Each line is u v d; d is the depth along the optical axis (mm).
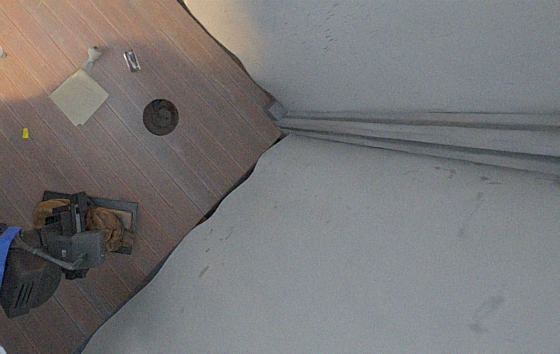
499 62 275
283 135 1354
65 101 721
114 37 764
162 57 761
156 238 677
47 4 771
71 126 715
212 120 736
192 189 702
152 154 712
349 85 477
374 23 349
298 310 345
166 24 779
